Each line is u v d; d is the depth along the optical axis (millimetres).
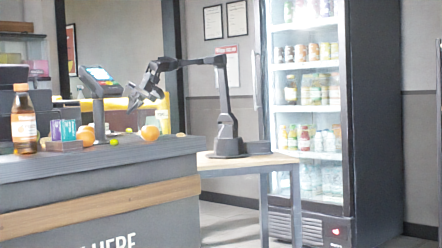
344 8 3084
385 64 3443
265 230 2618
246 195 4727
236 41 4666
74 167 1534
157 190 1796
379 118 3398
